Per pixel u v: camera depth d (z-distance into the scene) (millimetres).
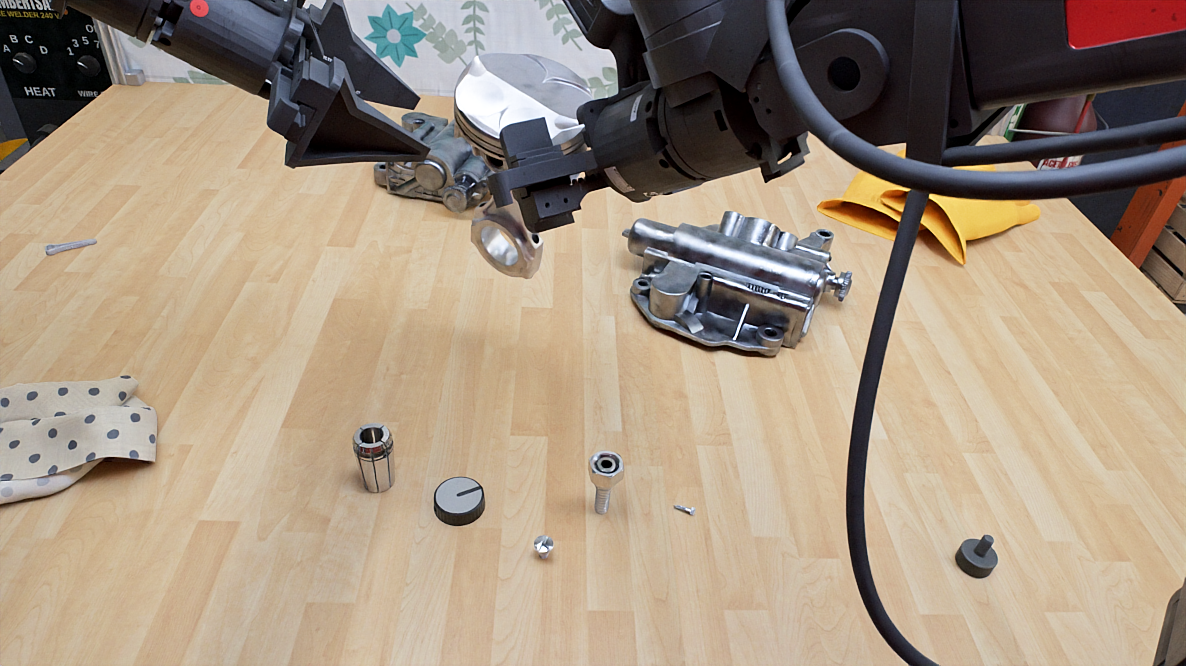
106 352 634
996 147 253
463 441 586
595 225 851
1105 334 758
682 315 698
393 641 456
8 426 532
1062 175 174
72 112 1463
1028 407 663
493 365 657
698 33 318
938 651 475
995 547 542
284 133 391
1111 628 496
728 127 330
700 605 490
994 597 509
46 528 497
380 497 539
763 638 475
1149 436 645
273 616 462
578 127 473
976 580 519
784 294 689
